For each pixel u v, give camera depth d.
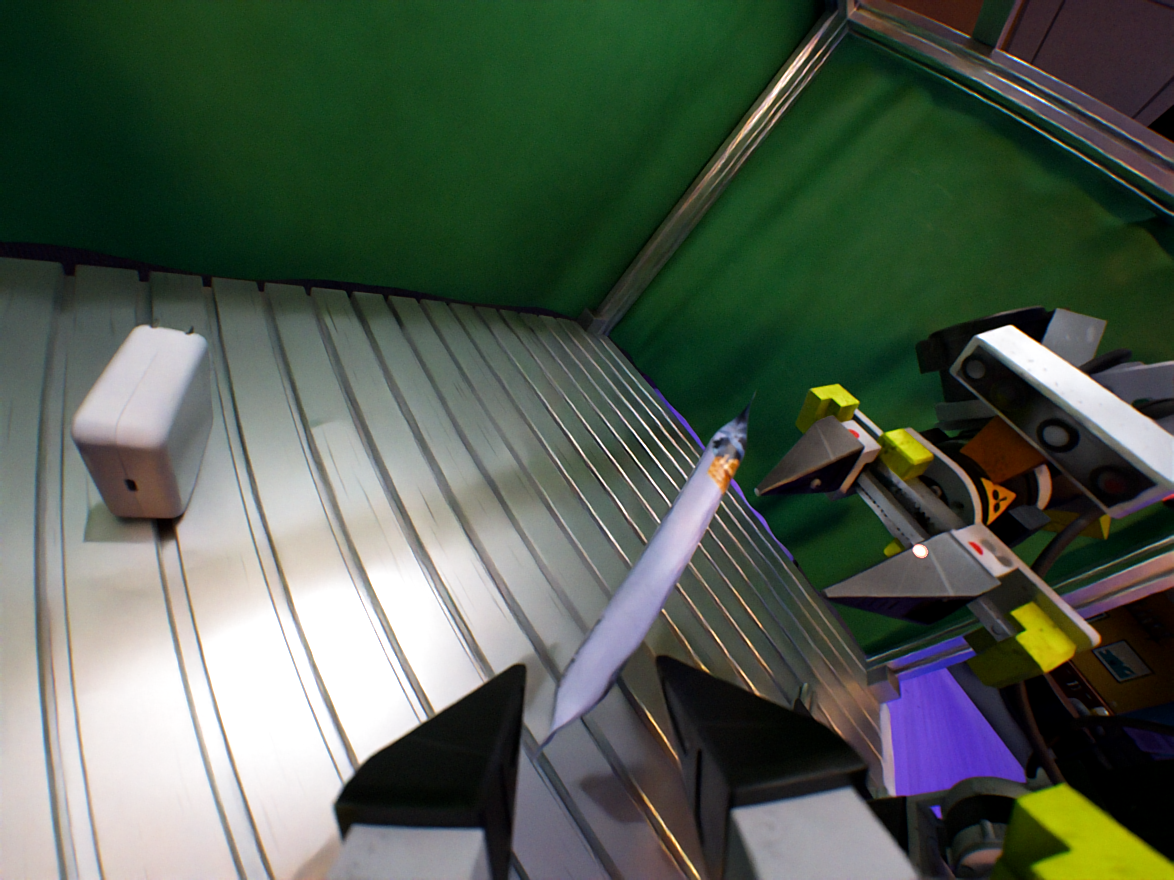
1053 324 0.148
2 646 0.114
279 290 0.345
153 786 0.118
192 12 0.179
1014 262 0.391
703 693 0.083
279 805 0.137
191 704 0.142
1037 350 0.130
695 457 0.656
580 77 0.366
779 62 0.482
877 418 0.519
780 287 0.588
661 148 0.528
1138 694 5.962
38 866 0.090
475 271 0.518
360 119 0.292
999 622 0.118
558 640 0.282
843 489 0.188
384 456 0.301
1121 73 1.205
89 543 0.152
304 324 0.337
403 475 0.301
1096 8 1.099
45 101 0.173
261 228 0.302
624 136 0.466
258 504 0.222
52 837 0.095
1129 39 1.092
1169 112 0.827
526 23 0.300
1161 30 0.992
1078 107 0.299
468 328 0.507
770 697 0.366
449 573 0.269
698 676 0.093
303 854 0.131
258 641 0.174
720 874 0.053
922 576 0.120
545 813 0.194
